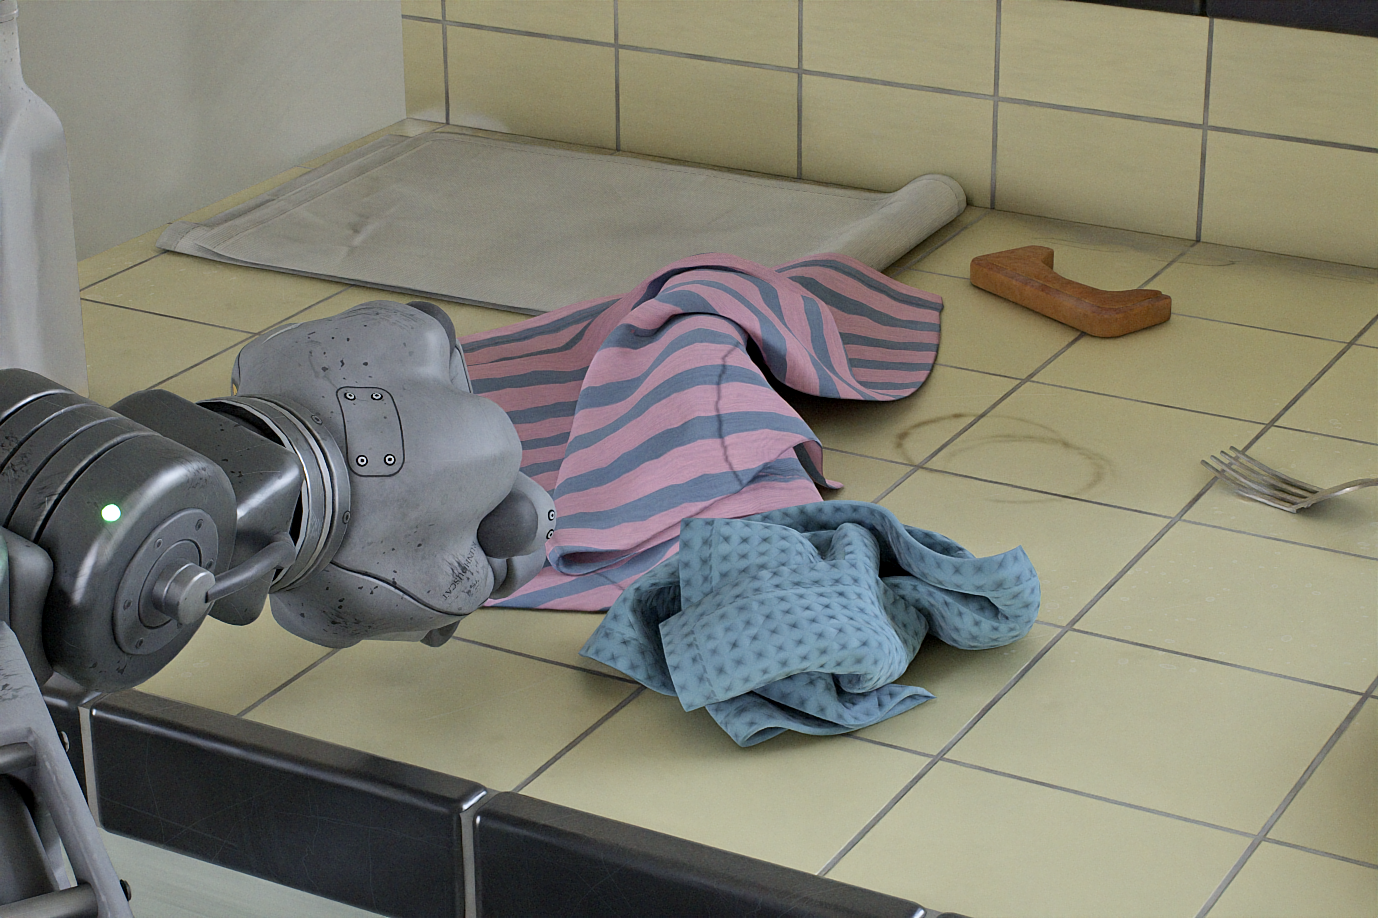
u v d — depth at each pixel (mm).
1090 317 1317
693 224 1452
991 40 1458
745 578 983
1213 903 878
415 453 892
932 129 1491
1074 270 1403
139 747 987
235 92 1720
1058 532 1125
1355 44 1369
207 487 790
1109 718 986
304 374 900
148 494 768
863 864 900
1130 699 999
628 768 957
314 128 1700
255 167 1732
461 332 1331
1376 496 1154
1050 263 1388
